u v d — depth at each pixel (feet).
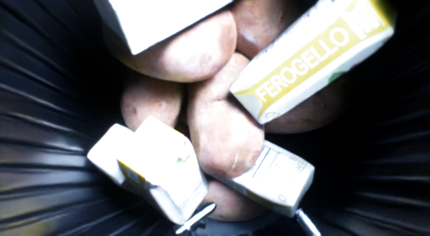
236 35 0.880
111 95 1.277
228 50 0.830
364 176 0.951
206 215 1.172
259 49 0.981
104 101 1.264
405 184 0.764
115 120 1.404
